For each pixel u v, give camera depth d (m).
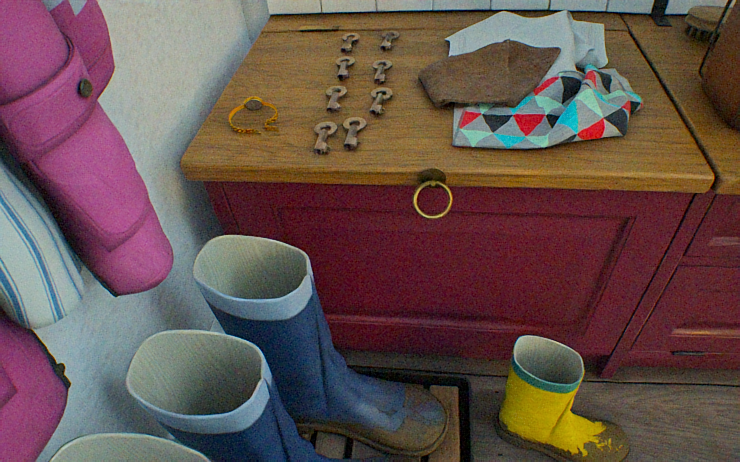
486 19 0.740
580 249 0.602
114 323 0.519
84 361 0.470
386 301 0.727
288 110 0.605
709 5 0.720
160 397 0.473
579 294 0.670
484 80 0.588
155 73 0.580
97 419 0.489
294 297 0.496
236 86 0.658
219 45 0.750
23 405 0.300
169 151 0.620
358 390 0.694
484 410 0.788
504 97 0.554
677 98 0.572
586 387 0.802
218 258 0.549
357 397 0.684
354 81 0.646
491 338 0.760
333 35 0.751
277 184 0.576
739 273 0.593
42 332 0.414
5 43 0.259
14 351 0.299
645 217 0.549
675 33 0.696
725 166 0.479
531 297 0.681
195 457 0.361
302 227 0.632
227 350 0.479
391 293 0.711
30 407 0.307
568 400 0.624
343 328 0.788
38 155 0.303
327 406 0.684
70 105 0.301
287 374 0.601
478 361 0.849
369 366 0.857
